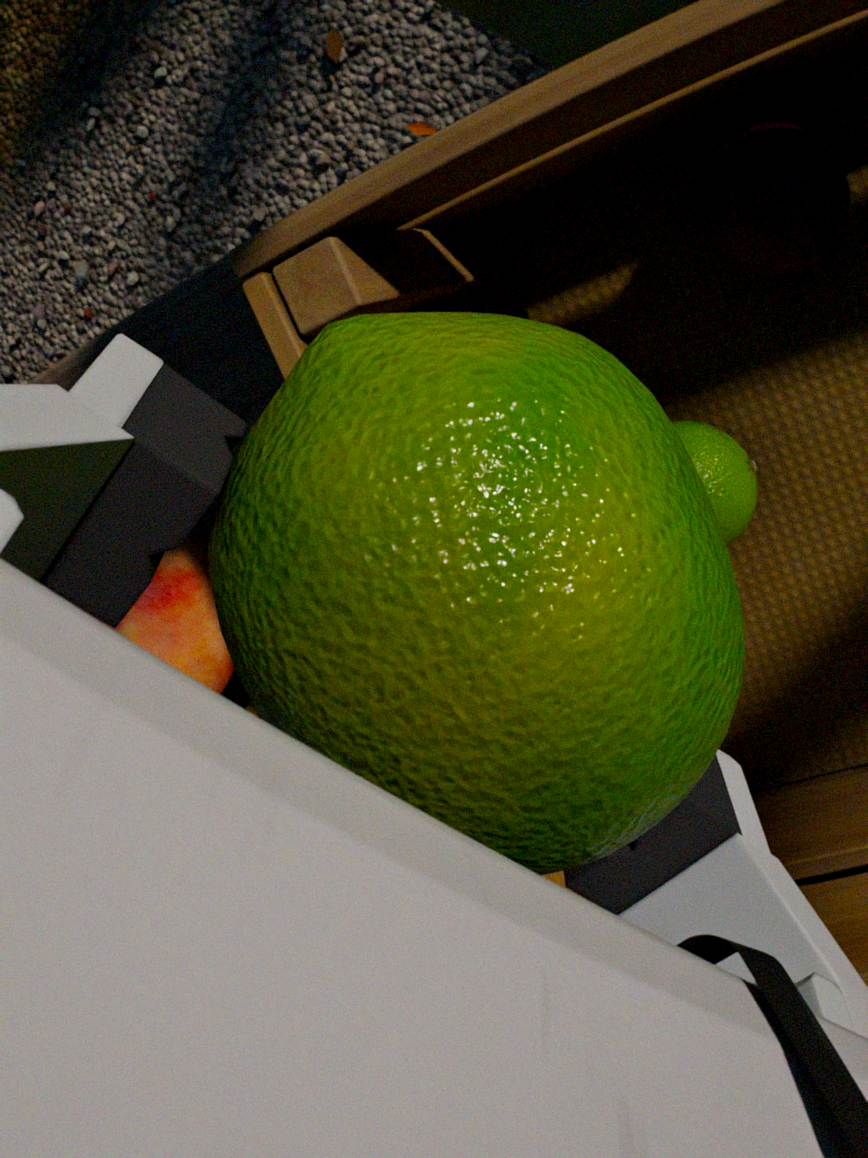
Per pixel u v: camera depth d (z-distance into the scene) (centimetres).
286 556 7.3
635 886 10.2
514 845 7.8
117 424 7.3
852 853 31.4
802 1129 5.1
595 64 20.5
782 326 31.4
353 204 23.7
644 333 33.3
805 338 31.2
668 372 33.4
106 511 7.7
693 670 7.6
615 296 33.2
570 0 35.7
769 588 34.5
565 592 7.0
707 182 27.2
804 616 34.4
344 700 7.4
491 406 7.2
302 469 7.4
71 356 44.7
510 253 34.1
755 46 22.0
